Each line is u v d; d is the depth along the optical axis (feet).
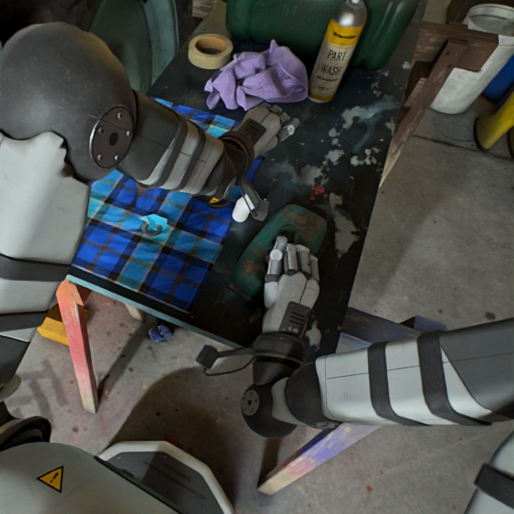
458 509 3.845
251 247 1.900
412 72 3.728
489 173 6.078
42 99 0.636
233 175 1.563
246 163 1.701
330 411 1.094
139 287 1.957
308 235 1.920
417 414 0.901
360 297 5.013
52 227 0.773
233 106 2.595
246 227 2.144
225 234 2.115
